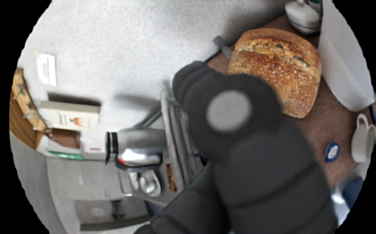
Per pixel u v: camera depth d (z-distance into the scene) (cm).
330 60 6.5
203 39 27.1
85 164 151.9
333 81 8.1
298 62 10.0
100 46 18.8
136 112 55.8
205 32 24.9
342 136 7.4
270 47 12.4
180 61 33.5
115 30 17.0
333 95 9.6
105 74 28.0
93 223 102.0
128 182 205.0
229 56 28.3
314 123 13.3
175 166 27.4
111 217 146.0
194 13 19.0
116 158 27.7
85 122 38.4
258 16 19.3
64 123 30.3
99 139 77.8
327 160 8.8
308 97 10.6
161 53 28.7
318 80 9.8
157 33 22.3
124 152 31.4
